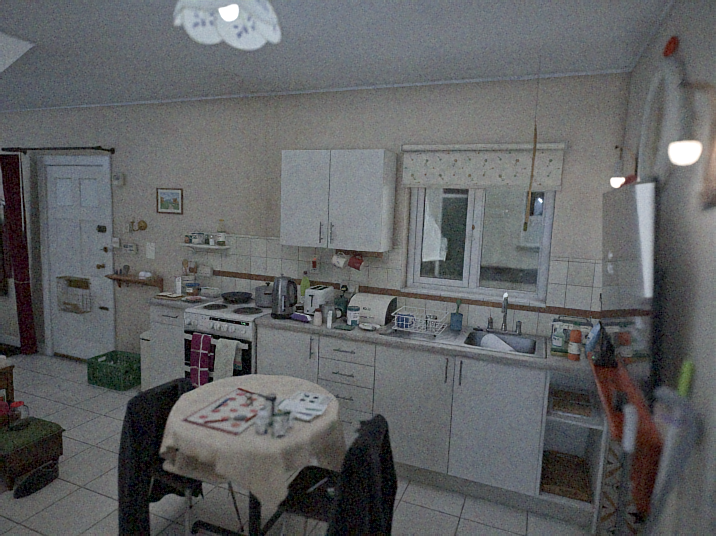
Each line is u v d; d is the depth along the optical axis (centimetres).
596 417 252.2
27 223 492.2
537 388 253.7
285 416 189.3
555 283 297.6
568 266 293.7
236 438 186.1
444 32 227.3
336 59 275.7
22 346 487.2
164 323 371.2
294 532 243.1
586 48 241.5
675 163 159.2
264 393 232.0
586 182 285.8
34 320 503.9
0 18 231.7
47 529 238.3
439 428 277.7
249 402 219.0
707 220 123.1
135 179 427.5
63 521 244.6
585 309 292.3
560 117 287.7
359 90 336.0
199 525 237.1
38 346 503.2
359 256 348.1
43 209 477.4
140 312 441.9
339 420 221.4
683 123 120.4
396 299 330.9
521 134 297.3
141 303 440.2
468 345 274.0
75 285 456.0
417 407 281.8
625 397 172.8
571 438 300.6
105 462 300.6
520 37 229.9
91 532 237.4
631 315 157.8
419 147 317.8
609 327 211.8
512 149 296.5
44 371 451.3
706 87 118.6
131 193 431.1
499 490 272.8
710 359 112.5
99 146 415.0
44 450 282.8
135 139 422.6
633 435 140.8
